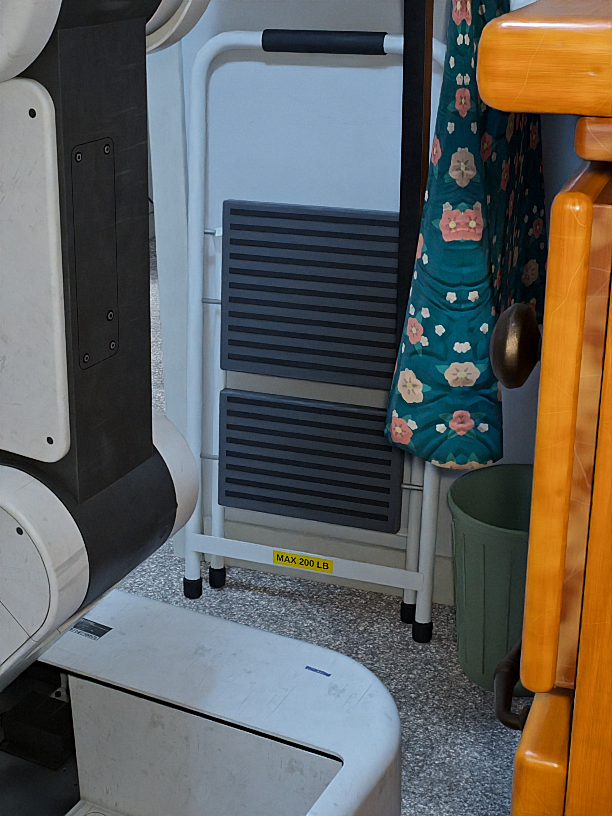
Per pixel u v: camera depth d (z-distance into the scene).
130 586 2.069
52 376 0.855
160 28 0.907
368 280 1.783
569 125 1.669
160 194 1.911
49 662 1.204
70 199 0.811
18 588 0.887
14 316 0.852
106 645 1.227
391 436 1.354
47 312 0.837
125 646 1.225
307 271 1.814
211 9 1.788
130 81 0.842
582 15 0.300
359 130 1.776
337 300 1.808
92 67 0.801
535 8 0.320
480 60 0.307
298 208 1.795
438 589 1.997
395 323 1.785
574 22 0.297
